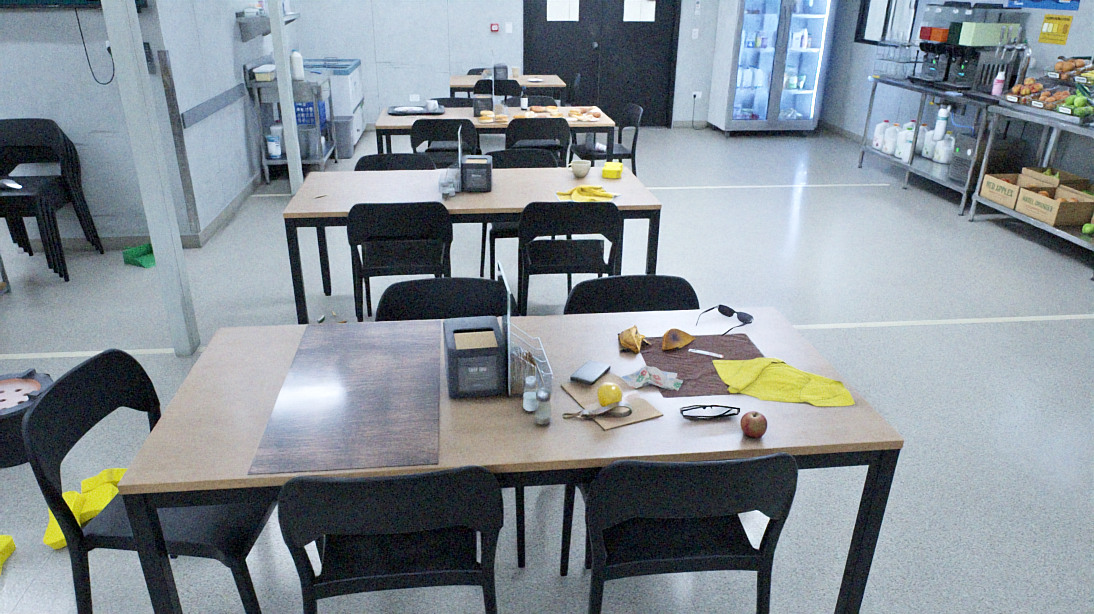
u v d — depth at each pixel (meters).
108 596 2.273
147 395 2.161
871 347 3.880
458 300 2.576
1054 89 5.319
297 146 6.316
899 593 2.317
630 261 5.027
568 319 2.400
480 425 1.827
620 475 1.618
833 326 4.107
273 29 5.857
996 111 5.551
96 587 2.306
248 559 2.427
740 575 2.383
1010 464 2.944
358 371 2.066
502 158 4.473
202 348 3.793
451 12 8.704
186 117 4.925
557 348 2.211
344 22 8.628
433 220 3.487
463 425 1.827
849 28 8.881
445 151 6.082
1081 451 3.029
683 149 8.361
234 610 2.230
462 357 1.889
